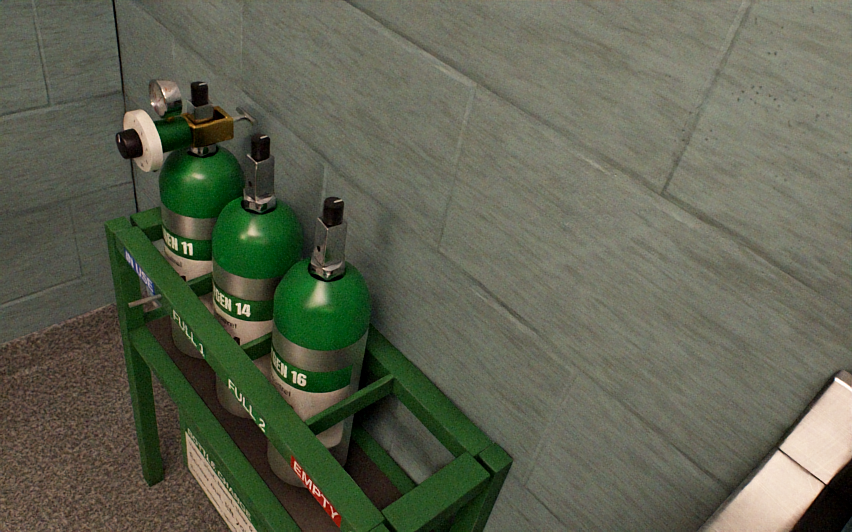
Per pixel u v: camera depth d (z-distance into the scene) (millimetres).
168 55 1117
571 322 656
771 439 540
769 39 444
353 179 845
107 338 1641
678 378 586
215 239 829
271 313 876
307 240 982
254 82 943
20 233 1346
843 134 431
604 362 642
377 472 977
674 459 619
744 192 490
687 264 543
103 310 1586
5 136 1220
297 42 836
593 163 577
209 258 946
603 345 636
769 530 463
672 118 511
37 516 1302
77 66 1233
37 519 1298
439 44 661
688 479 615
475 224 710
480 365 783
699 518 620
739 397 548
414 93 711
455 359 814
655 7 492
